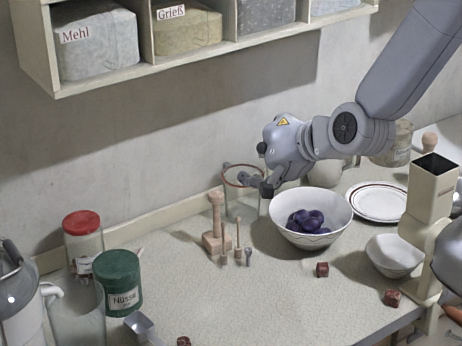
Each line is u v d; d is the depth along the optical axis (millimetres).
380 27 1912
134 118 1572
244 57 1682
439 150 2031
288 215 1698
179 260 1618
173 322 1442
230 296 1507
